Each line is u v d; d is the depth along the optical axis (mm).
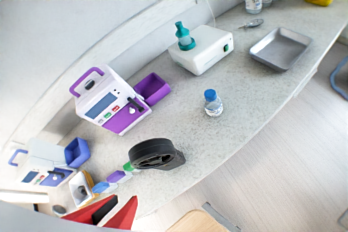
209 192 1038
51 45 389
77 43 438
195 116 433
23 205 1464
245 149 1092
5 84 362
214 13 641
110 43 464
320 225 576
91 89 372
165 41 630
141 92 566
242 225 813
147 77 538
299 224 647
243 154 1080
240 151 1101
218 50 452
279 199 800
